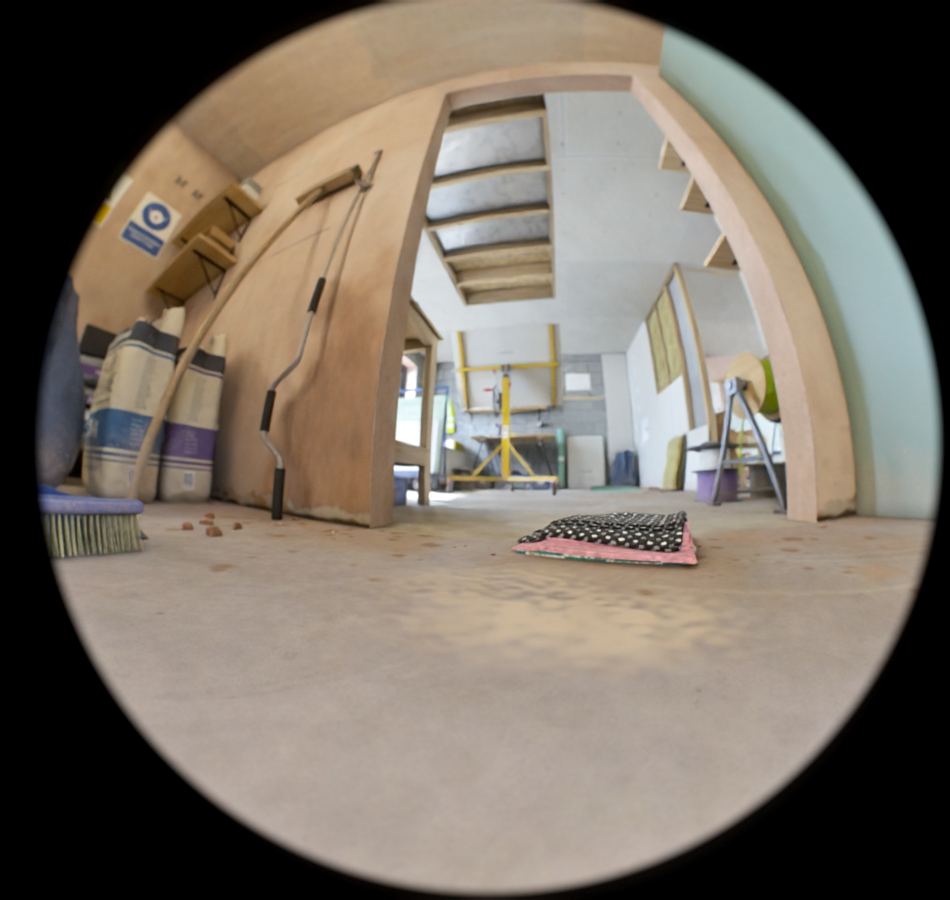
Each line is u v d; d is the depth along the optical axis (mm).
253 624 140
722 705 76
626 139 1222
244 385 758
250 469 696
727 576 234
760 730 53
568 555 379
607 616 195
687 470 2440
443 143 1436
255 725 63
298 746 61
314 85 777
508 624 191
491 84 825
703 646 128
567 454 4682
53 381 186
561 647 156
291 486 648
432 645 159
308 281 757
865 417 322
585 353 4838
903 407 220
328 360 675
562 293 3199
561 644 160
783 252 453
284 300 773
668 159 855
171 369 497
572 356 4893
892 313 211
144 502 423
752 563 254
